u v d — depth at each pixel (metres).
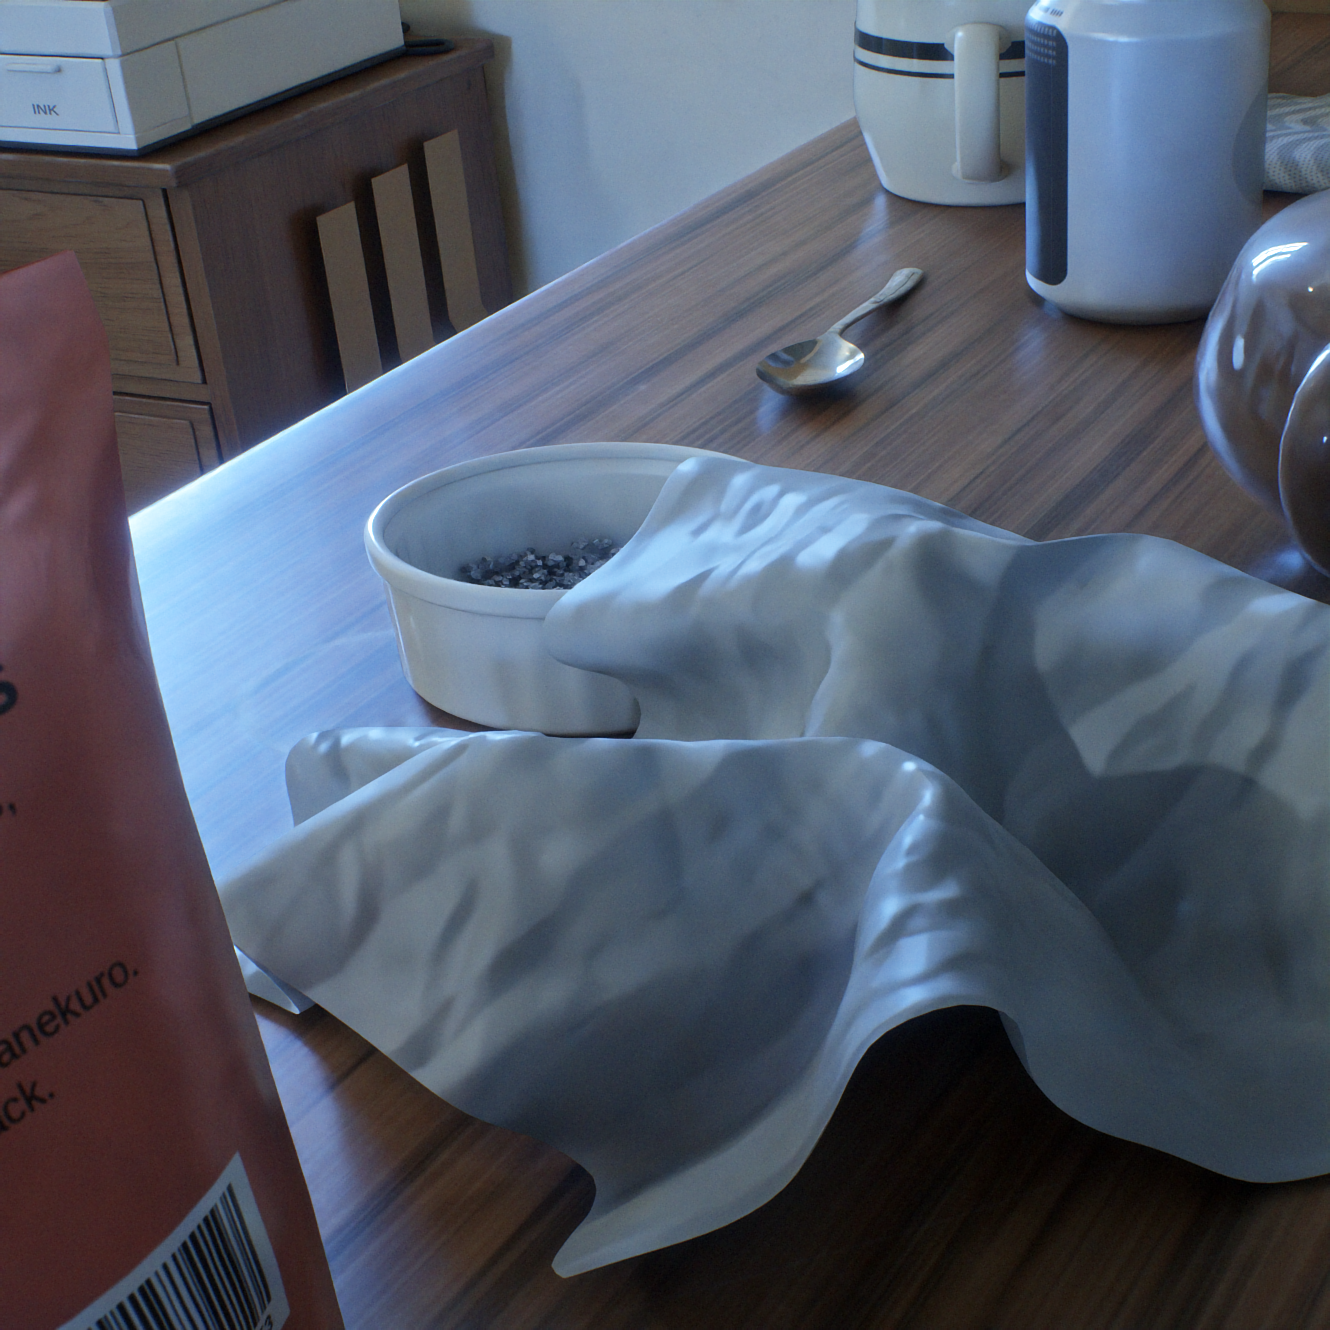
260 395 1.889
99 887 0.285
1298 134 0.884
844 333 0.767
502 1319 0.373
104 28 1.679
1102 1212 0.388
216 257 1.804
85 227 1.811
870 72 0.865
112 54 1.690
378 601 0.609
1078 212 0.735
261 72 1.828
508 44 2.057
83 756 0.283
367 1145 0.414
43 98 1.737
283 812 0.517
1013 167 0.866
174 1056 0.297
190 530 0.656
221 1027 0.307
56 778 0.279
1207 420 0.573
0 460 0.275
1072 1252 0.380
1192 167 0.719
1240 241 0.741
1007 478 0.656
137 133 1.726
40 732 0.277
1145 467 0.658
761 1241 0.386
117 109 1.716
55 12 1.689
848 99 1.958
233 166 1.796
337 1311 0.347
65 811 0.280
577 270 0.841
